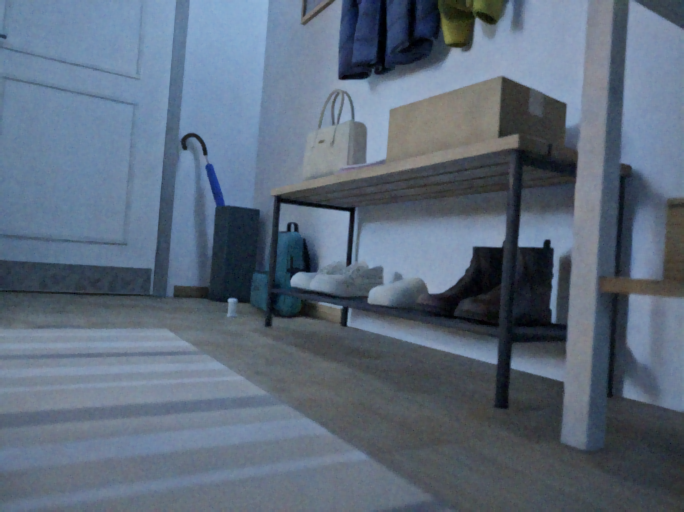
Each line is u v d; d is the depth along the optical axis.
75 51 2.316
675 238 0.657
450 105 1.038
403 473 0.550
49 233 2.275
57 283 2.292
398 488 0.501
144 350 1.106
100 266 2.380
